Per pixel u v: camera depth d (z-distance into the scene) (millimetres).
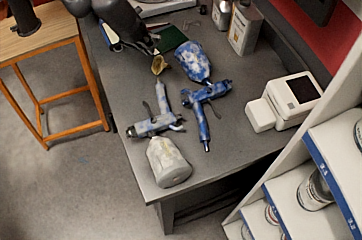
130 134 822
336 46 777
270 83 857
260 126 856
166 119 858
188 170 763
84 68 1351
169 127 861
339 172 537
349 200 506
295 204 844
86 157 1820
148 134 835
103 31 1048
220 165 841
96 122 1794
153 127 841
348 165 544
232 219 1442
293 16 919
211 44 1071
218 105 940
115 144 1873
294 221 817
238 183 1384
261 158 866
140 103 935
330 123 593
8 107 1986
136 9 703
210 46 1066
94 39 1073
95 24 1116
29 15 1097
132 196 1710
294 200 850
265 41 1094
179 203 1252
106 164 1803
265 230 1128
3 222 1562
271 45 1072
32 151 1821
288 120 835
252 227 1135
